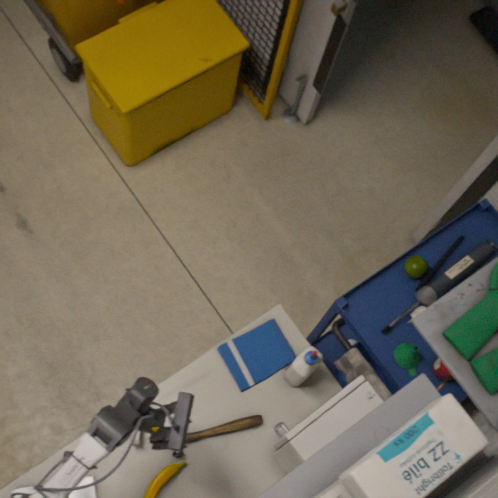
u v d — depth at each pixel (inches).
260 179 133.65
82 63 130.07
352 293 92.25
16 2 139.30
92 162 130.93
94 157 131.27
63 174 129.59
